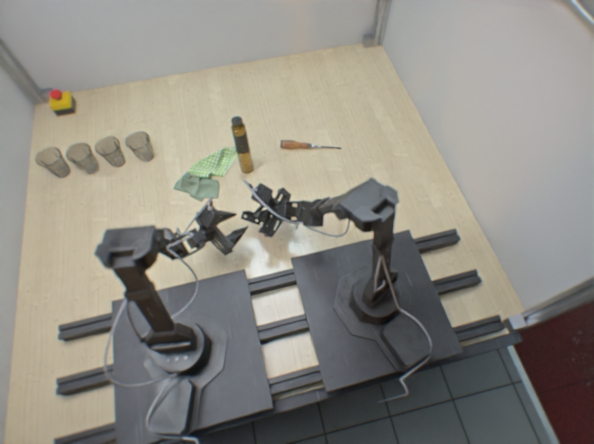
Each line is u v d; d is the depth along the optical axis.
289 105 1.464
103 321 1.038
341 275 1.092
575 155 0.814
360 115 1.443
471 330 1.034
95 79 1.469
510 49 0.926
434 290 1.073
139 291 0.705
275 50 1.564
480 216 1.207
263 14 1.417
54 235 1.196
